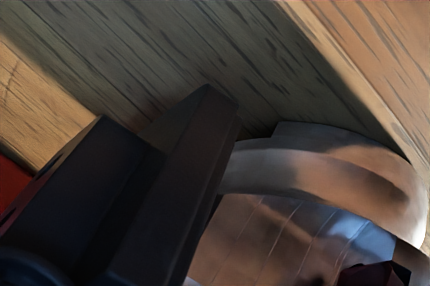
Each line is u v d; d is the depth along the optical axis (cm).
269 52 8.4
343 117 9.0
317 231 7.4
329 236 7.4
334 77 8.4
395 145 9.1
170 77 9.4
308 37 8.0
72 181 5.2
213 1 8.0
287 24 7.9
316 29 7.8
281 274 6.6
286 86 8.8
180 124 6.0
